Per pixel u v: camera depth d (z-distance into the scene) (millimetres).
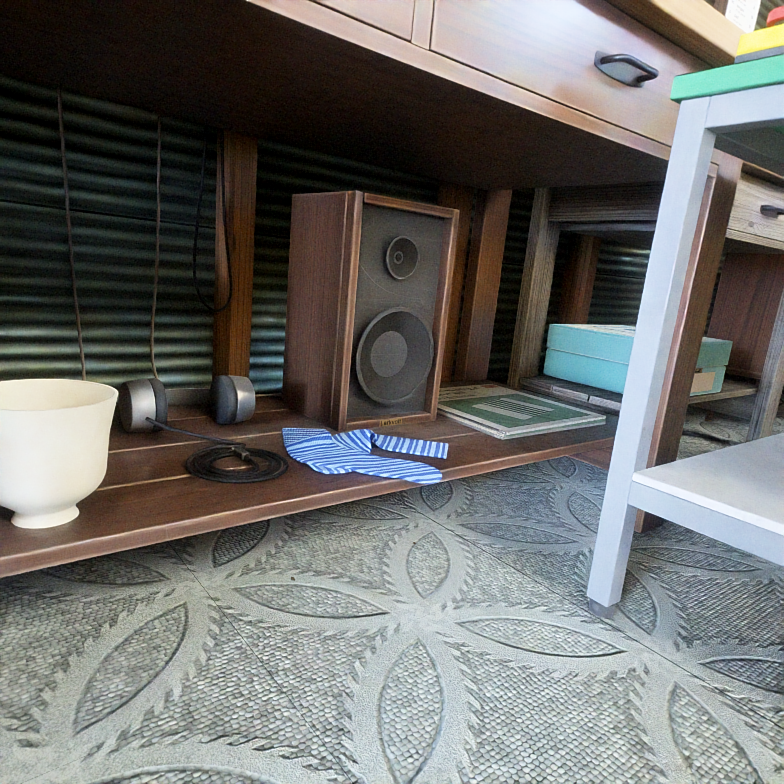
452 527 1114
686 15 795
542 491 1350
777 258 2030
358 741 602
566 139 842
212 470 732
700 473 833
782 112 650
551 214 1574
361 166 1409
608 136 818
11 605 768
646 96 846
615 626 847
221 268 1216
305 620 788
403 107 754
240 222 1164
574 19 721
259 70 664
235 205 1150
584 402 1531
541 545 1077
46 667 666
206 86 754
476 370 1550
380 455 865
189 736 590
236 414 923
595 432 1124
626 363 1510
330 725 618
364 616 809
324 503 710
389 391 1019
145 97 849
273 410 1057
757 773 619
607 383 1547
